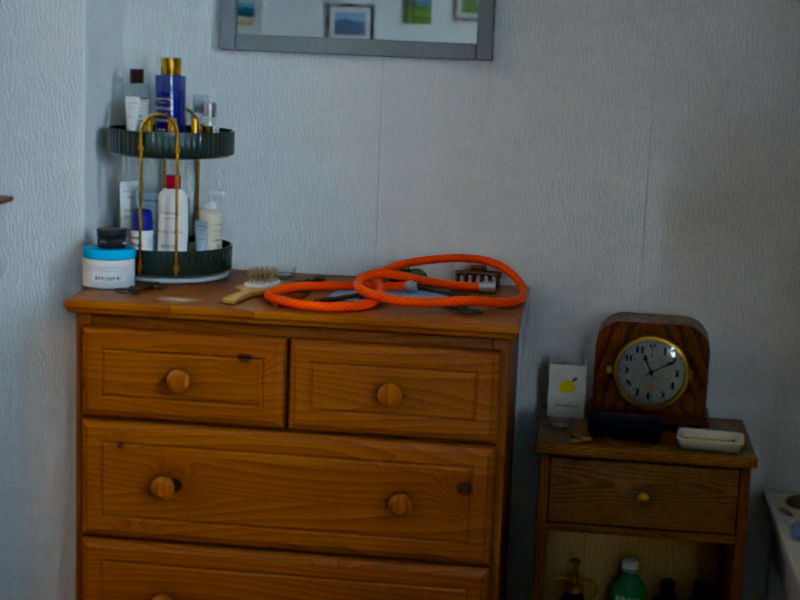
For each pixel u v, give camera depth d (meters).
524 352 3.088
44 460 2.995
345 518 2.710
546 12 2.972
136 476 2.743
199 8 3.051
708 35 2.943
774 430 3.054
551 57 2.985
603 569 3.116
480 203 3.049
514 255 3.058
